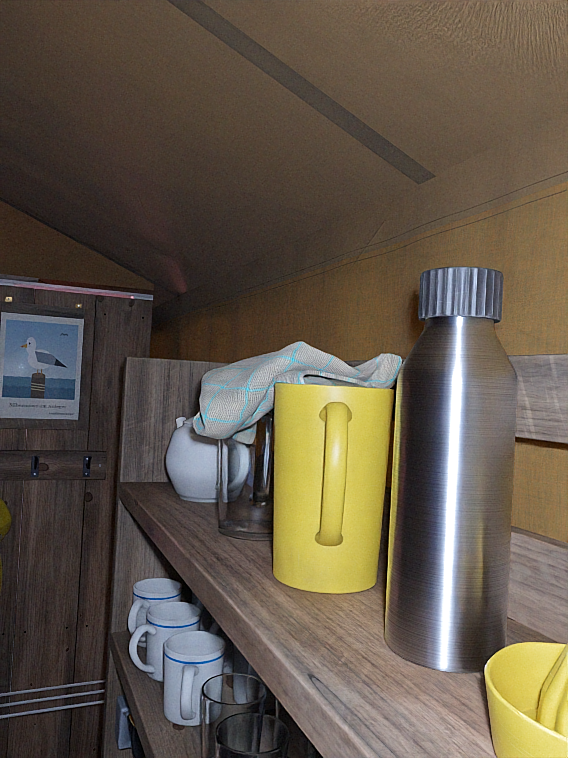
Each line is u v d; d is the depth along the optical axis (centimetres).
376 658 43.0
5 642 190.0
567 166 59.6
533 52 55.3
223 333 161.3
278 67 72.2
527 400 52.1
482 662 41.4
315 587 55.7
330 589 55.6
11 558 190.3
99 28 79.7
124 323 202.4
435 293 43.8
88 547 198.9
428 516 42.0
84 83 94.2
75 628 197.6
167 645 84.2
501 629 42.5
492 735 32.3
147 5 71.9
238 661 86.2
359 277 96.0
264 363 63.7
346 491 55.4
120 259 192.4
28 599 192.2
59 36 84.8
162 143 102.3
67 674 196.9
